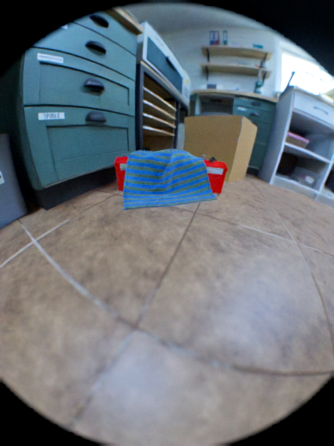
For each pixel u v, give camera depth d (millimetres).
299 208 522
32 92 142
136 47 299
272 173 902
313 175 801
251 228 329
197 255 240
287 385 54
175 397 71
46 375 62
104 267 205
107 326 130
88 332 119
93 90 295
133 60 338
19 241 230
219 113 1106
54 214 347
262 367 84
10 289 132
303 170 970
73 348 99
